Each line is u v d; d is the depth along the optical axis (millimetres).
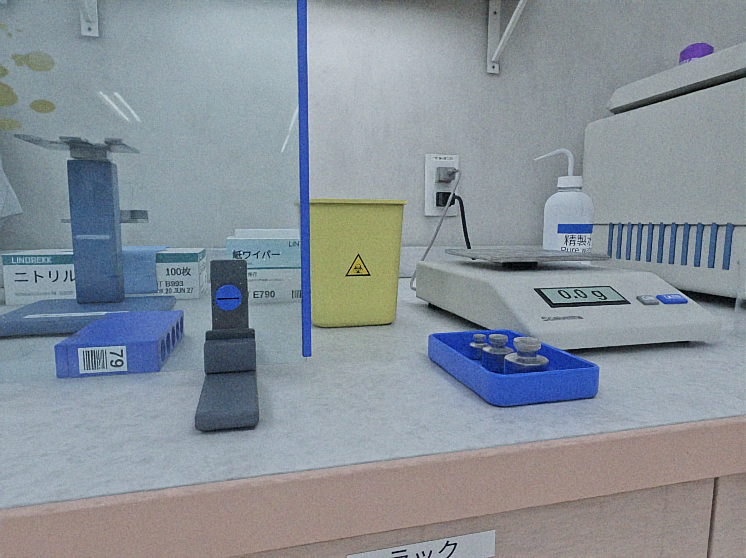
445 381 324
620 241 767
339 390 306
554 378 283
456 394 300
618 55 1013
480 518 264
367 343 425
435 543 258
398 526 217
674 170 667
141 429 248
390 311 496
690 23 1049
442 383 320
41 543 180
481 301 449
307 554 240
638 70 1030
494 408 278
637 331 393
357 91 885
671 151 671
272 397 294
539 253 525
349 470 209
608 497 285
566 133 1004
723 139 598
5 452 223
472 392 304
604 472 244
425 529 256
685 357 385
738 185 581
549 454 234
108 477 201
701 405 284
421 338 444
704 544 309
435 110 927
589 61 998
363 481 210
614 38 1006
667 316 410
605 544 288
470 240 978
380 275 486
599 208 810
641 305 422
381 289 489
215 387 276
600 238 812
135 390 305
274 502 201
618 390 308
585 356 387
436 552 259
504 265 551
